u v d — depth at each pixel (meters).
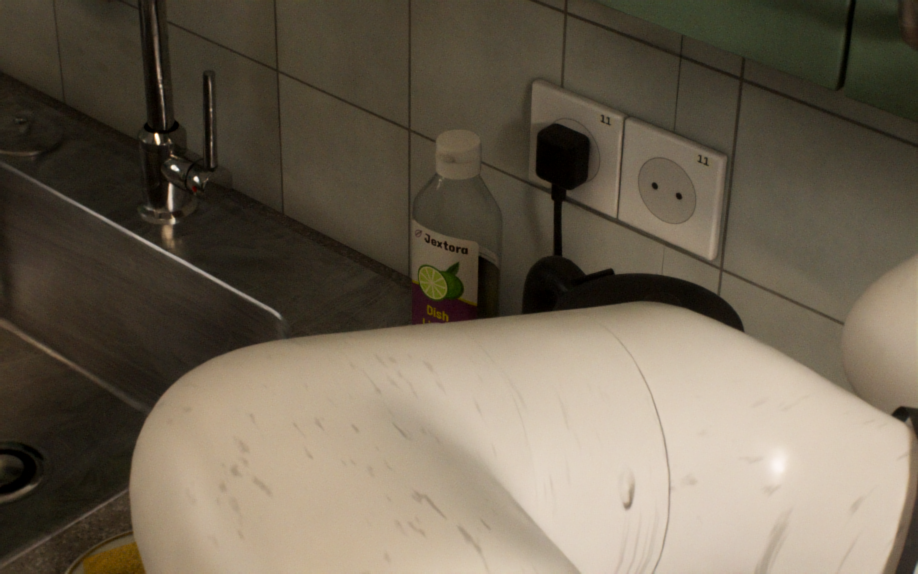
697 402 0.509
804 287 1.320
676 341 0.520
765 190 1.309
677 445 0.501
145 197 1.669
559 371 0.495
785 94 1.264
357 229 1.627
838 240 1.284
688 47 1.303
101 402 1.740
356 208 1.616
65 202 1.704
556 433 0.484
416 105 1.513
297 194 1.663
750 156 1.305
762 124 1.287
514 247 1.503
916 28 0.746
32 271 1.780
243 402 0.460
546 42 1.390
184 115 1.728
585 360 0.502
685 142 1.330
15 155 1.762
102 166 1.750
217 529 0.442
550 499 0.480
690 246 1.364
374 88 1.538
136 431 1.705
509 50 1.419
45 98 1.864
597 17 1.347
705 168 1.325
